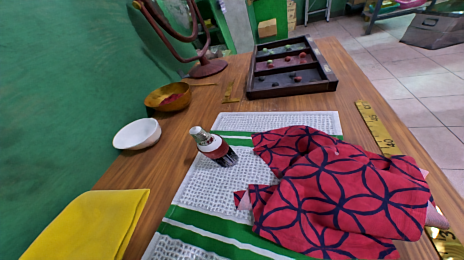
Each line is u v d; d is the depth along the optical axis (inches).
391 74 53.47
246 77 14.92
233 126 10.21
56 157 8.42
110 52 11.38
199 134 5.48
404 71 52.89
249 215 6.21
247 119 10.35
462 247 4.34
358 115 8.47
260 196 6.31
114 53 11.65
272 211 5.27
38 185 7.76
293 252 5.09
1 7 7.05
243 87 13.72
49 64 8.38
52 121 8.36
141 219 7.38
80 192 9.28
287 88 10.51
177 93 14.63
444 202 5.13
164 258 5.92
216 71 16.94
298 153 7.55
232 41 71.42
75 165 9.14
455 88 42.99
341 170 5.47
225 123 10.63
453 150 32.42
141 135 11.84
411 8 68.52
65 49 9.04
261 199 6.21
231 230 5.99
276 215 5.18
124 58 12.35
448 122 36.82
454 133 34.74
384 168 6.23
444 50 55.33
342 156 5.52
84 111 9.70
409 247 4.62
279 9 72.72
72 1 9.48
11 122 7.12
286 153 7.71
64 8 9.11
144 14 11.01
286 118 9.50
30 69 7.75
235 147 8.89
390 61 58.65
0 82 6.91
